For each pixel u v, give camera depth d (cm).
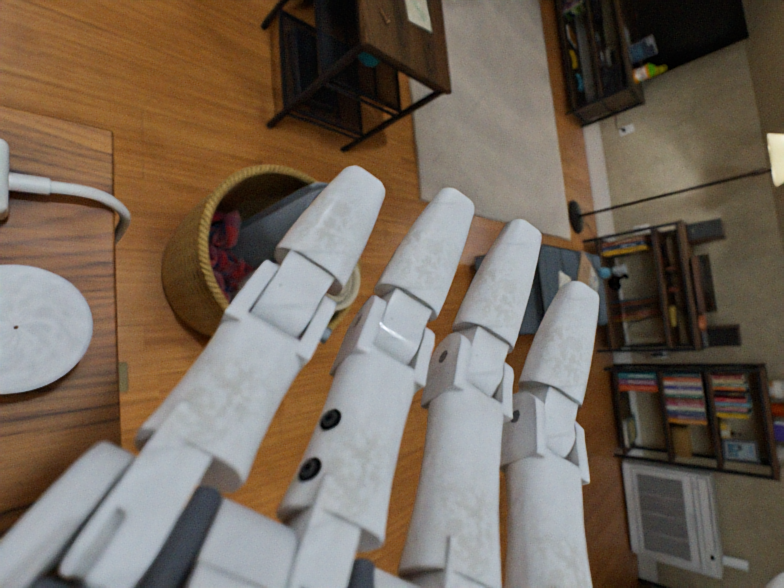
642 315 338.6
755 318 286.1
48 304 22.7
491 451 6.7
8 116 28.2
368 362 6.4
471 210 8.8
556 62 342.4
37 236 28.6
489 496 6.1
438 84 113.5
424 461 6.7
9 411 26.5
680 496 301.0
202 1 119.8
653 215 332.5
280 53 124.6
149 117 105.5
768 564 279.4
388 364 6.6
